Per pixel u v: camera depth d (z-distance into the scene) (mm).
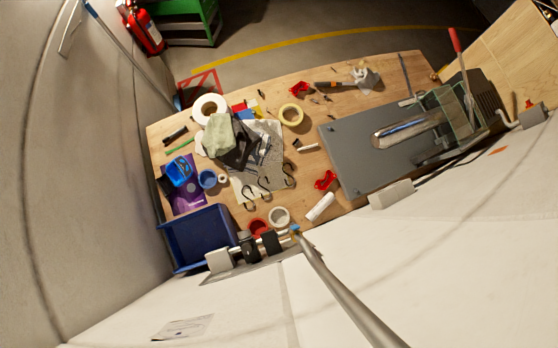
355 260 326
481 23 2435
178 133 897
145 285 564
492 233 158
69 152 424
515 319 50
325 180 861
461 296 113
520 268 82
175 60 2005
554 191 103
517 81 490
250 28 2086
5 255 151
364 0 2251
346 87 945
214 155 824
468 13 2457
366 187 806
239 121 859
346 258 354
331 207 840
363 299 199
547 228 81
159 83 1435
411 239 292
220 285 462
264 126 846
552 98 314
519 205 155
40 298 192
